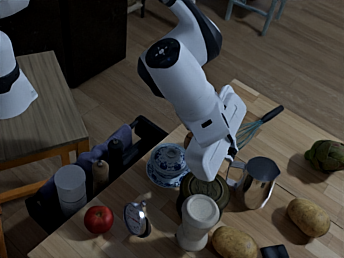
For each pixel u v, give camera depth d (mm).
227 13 3224
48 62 1245
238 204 914
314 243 865
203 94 670
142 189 912
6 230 1727
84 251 789
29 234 1727
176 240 830
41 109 1094
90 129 2213
